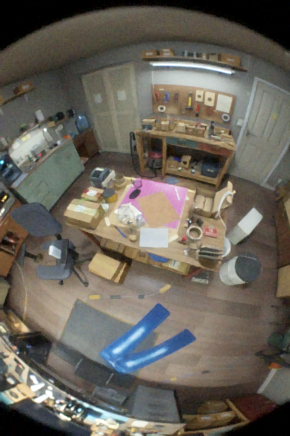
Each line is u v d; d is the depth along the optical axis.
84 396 0.363
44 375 0.439
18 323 1.071
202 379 0.771
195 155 2.304
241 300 1.265
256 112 1.094
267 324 1.011
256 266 1.100
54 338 1.117
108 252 1.705
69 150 1.961
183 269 1.259
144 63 0.955
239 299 1.277
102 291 1.467
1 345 0.452
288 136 1.076
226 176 2.323
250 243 1.623
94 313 1.329
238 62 0.456
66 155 1.951
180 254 0.785
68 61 0.768
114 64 1.005
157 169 2.482
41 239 1.874
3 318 0.879
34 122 1.415
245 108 1.135
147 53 0.710
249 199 2.014
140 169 2.511
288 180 1.704
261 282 1.329
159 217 0.919
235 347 0.954
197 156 2.306
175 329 1.197
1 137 0.959
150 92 1.443
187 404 0.517
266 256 1.494
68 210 0.879
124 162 2.678
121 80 1.313
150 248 0.817
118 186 1.053
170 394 0.626
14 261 1.687
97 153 2.963
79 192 2.321
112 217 0.947
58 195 2.131
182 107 1.535
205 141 1.461
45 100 1.301
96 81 1.365
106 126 2.322
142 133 1.666
